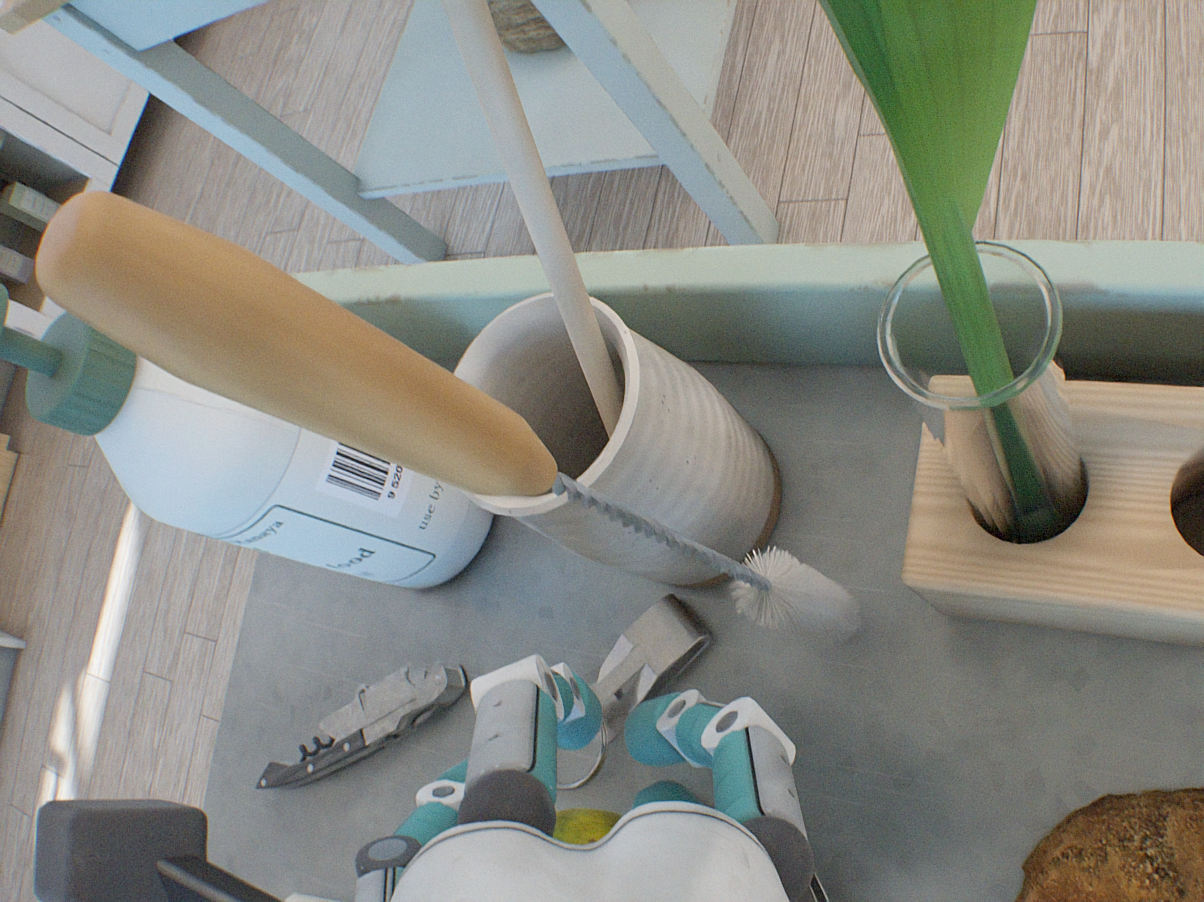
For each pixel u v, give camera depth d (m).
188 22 0.942
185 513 0.278
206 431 0.267
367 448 0.121
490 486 0.142
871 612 0.315
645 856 0.159
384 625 0.402
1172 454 0.229
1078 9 1.191
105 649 1.718
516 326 0.266
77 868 0.127
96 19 0.943
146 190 2.102
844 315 0.296
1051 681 0.286
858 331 0.306
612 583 0.359
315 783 0.398
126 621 1.707
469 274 0.342
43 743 1.749
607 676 0.335
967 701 0.295
